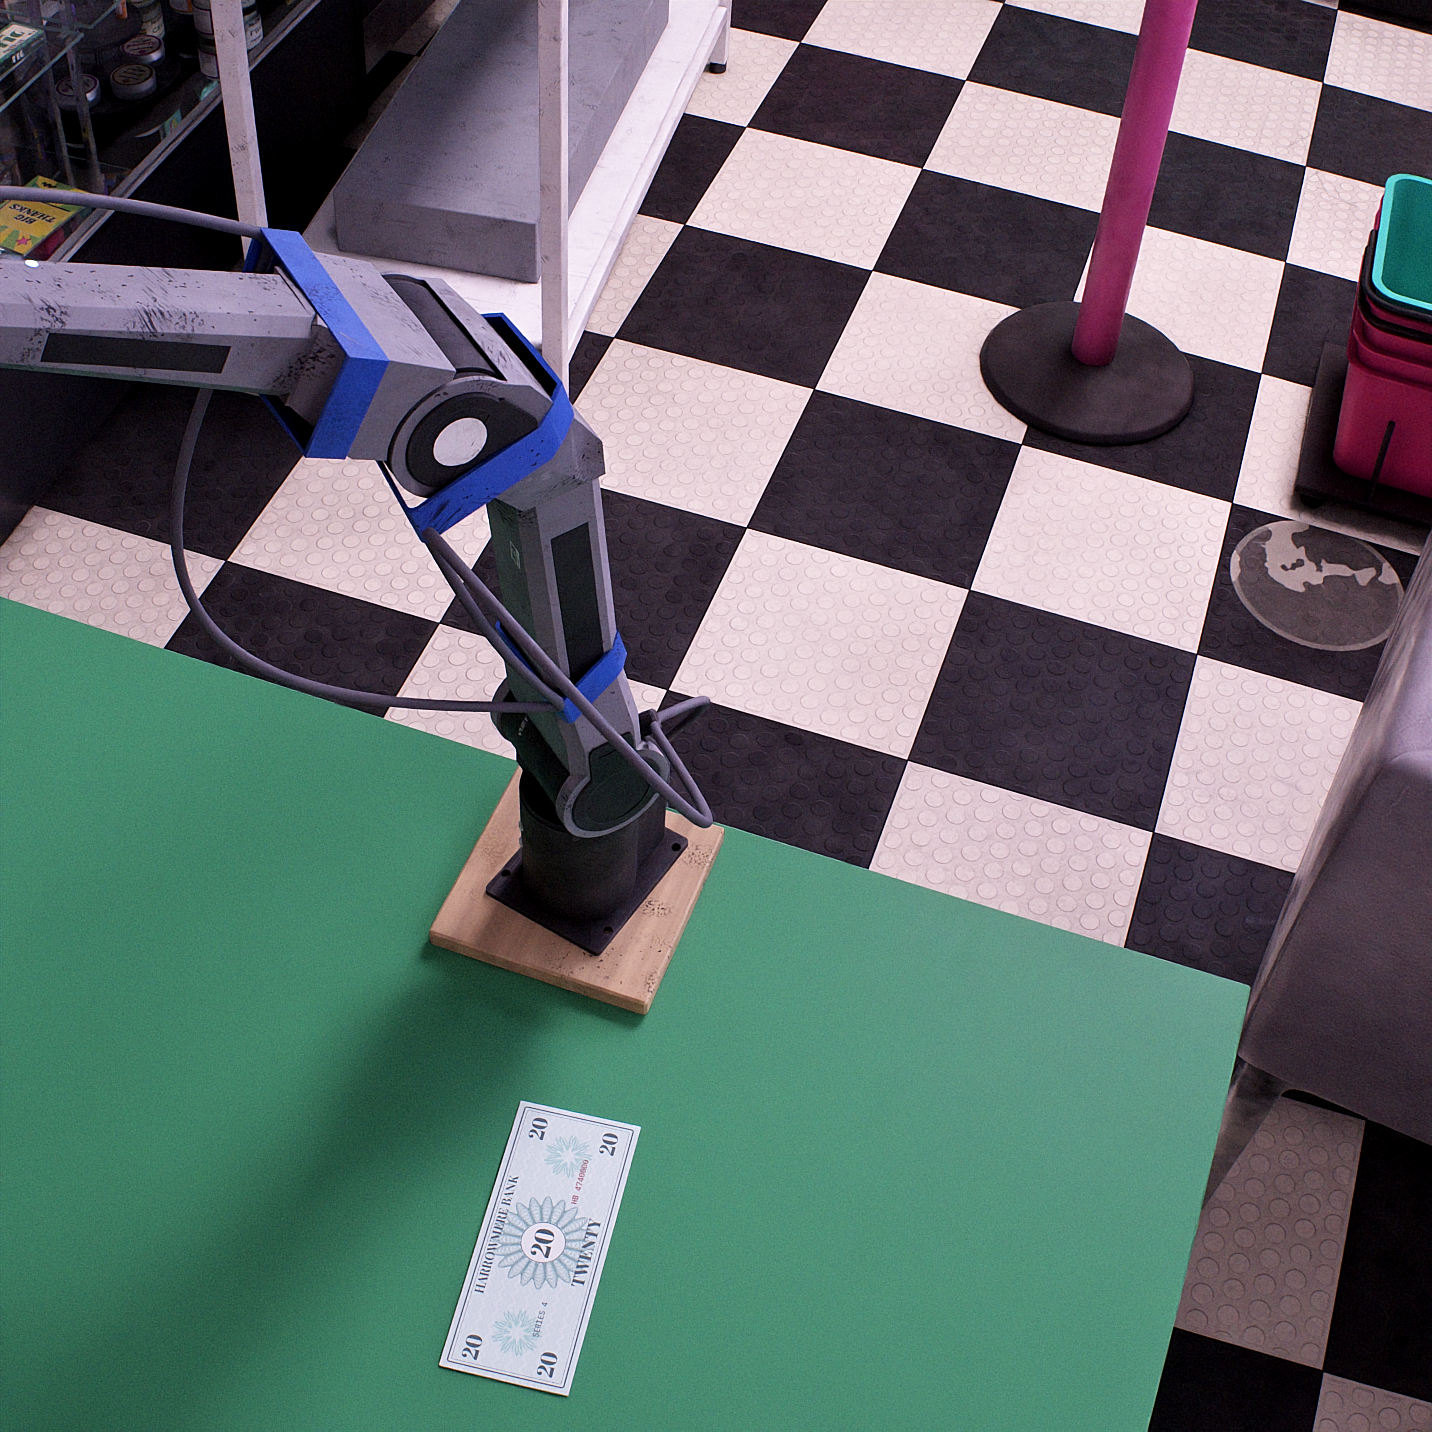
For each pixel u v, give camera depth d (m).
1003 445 2.700
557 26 2.174
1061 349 2.784
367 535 2.523
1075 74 3.356
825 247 2.974
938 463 2.668
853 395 2.751
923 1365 0.960
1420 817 1.430
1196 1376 1.843
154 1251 0.975
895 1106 1.056
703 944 1.118
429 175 2.625
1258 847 2.270
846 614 2.476
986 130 3.217
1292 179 3.186
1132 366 2.774
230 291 0.712
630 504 2.584
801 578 2.513
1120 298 2.673
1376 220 2.578
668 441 2.668
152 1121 1.024
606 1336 0.962
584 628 0.928
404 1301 0.968
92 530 2.506
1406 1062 1.617
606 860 1.067
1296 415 2.782
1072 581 2.536
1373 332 2.438
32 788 1.163
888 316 2.872
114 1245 0.976
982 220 3.046
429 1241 0.990
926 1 3.492
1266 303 2.953
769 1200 1.016
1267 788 2.328
